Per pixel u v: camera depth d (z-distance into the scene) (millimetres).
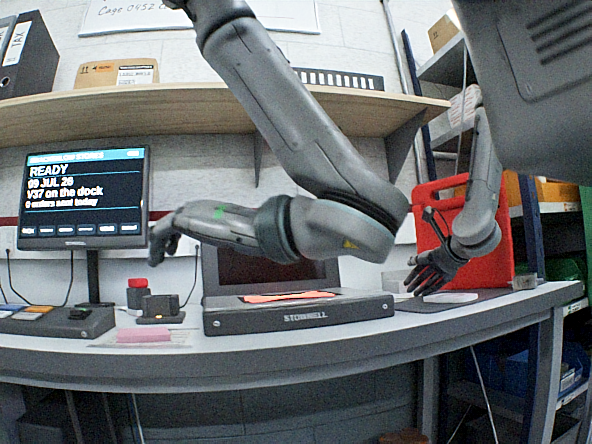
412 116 1055
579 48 123
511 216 874
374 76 952
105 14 1048
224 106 915
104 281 939
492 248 558
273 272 763
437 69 1209
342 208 282
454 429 1171
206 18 317
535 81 153
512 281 625
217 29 319
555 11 131
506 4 161
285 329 514
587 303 829
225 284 732
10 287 790
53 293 887
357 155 307
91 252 875
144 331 469
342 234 278
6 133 809
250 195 1109
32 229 732
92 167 812
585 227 775
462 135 1089
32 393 535
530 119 161
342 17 1305
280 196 332
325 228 286
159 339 444
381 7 1371
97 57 1038
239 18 321
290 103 310
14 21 697
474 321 491
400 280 1017
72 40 1018
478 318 493
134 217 812
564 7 125
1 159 903
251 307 510
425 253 704
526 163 173
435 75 1257
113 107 821
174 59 1108
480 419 1133
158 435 919
